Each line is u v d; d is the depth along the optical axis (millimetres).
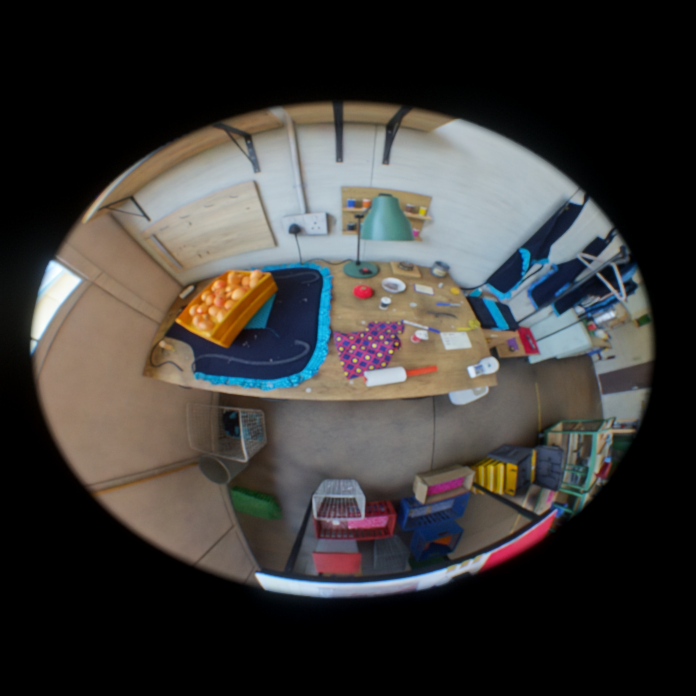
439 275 642
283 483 833
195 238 394
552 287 471
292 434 1047
